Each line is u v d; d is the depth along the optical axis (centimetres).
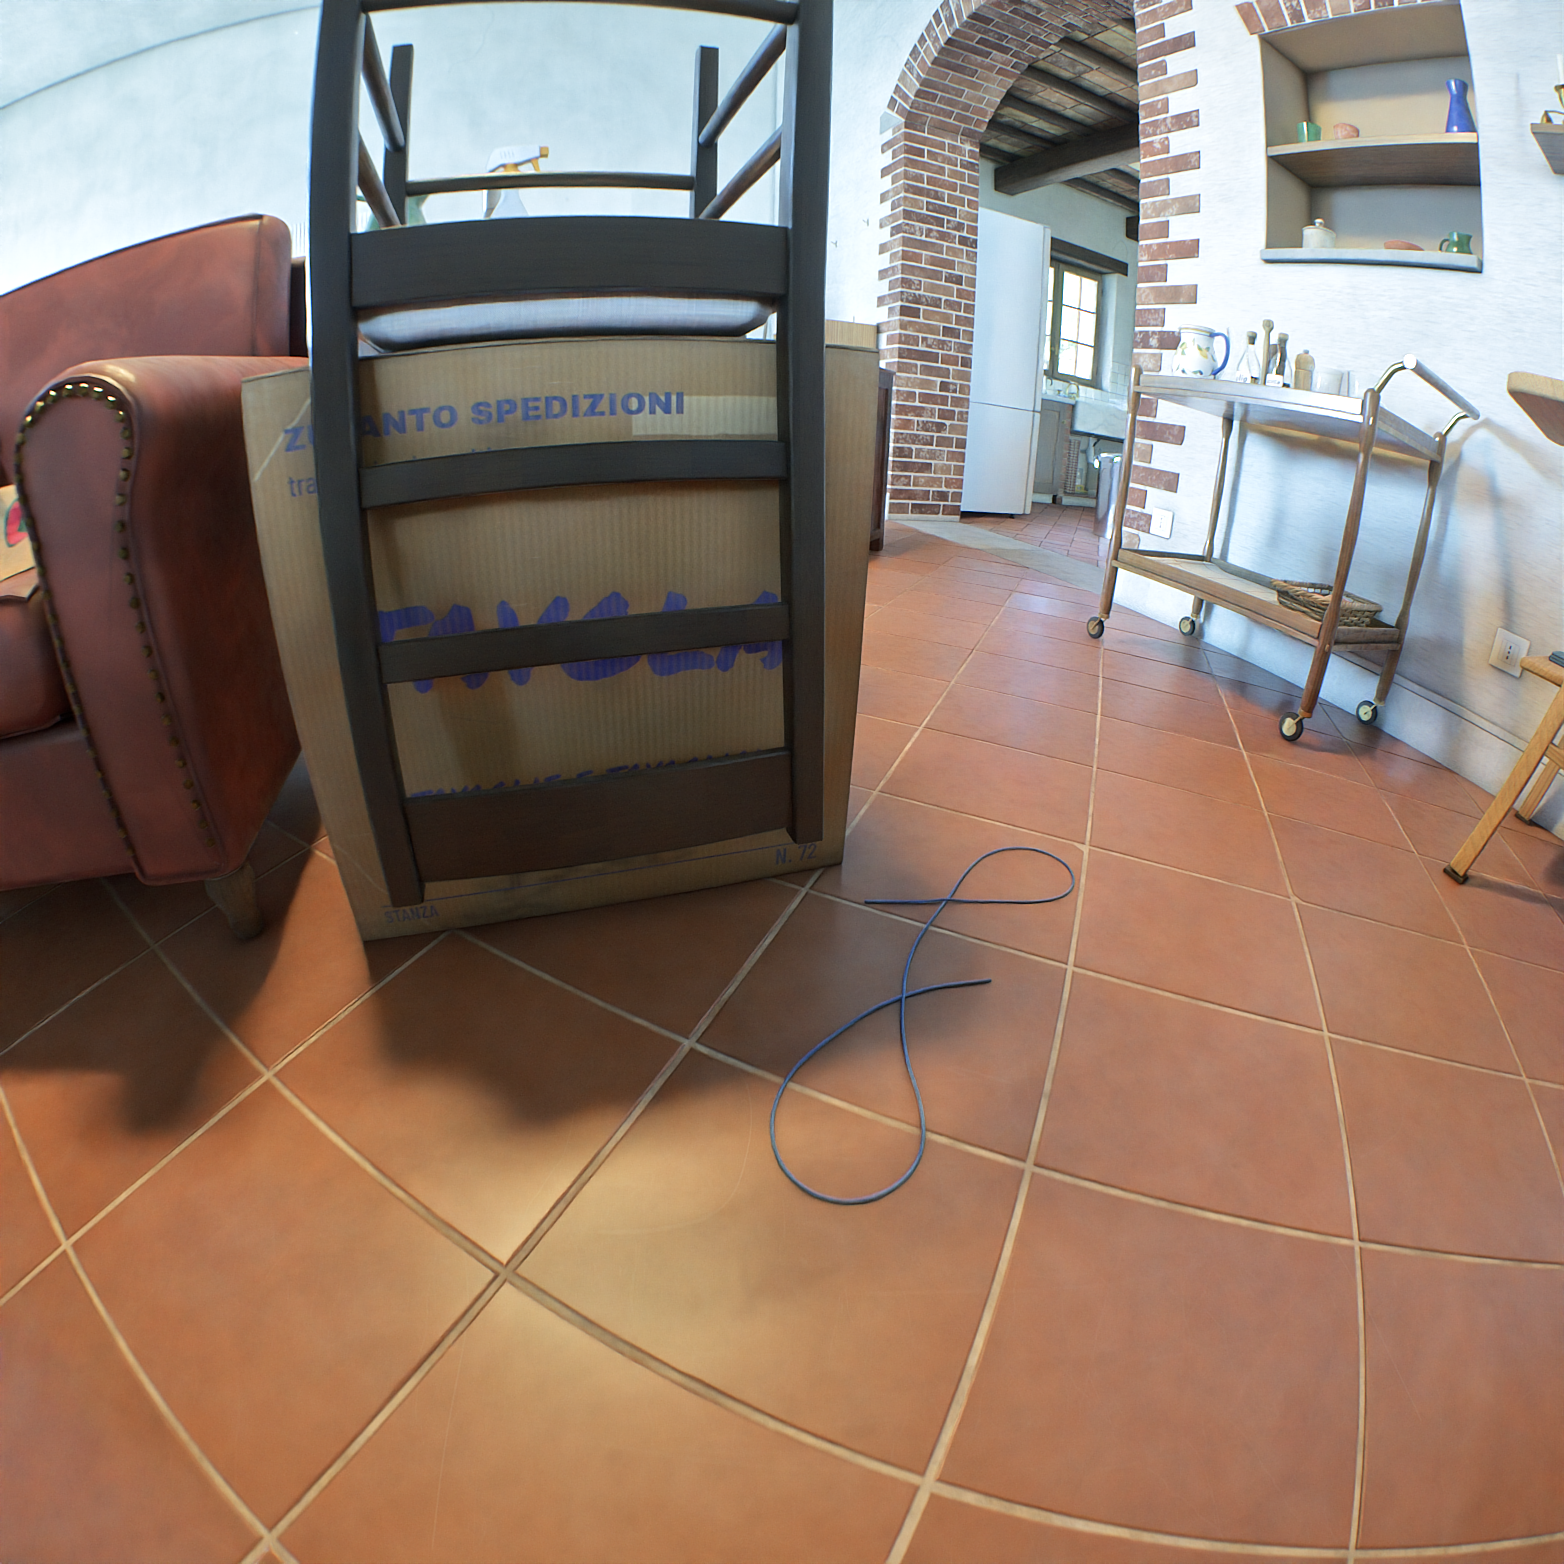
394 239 37.8
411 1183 43.9
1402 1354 26.1
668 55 331.8
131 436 37.1
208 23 201.3
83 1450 18.5
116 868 54.2
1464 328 82.8
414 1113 49.6
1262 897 75.4
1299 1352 29.4
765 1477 28.0
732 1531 25.0
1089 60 237.3
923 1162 47.9
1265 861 82.3
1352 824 90.8
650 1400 32.1
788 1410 31.8
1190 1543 20.5
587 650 53.8
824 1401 32.3
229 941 64.6
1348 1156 42.4
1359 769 109.0
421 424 47.8
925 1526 24.9
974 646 159.5
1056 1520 24.0
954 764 105.7
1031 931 71.6
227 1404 25.8
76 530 38.0
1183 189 139.5
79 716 44.1
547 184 65.9
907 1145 49.3
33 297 55.7
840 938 71.0
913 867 82.0
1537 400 52.8
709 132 63.8
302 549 48.7
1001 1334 35.4
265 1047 53.0
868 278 320.6
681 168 380.7
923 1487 27.1
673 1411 31.5
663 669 64.3
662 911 74.2
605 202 379.5
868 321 331.0
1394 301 96.7
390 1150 46.2
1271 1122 47.2
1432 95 68.6
